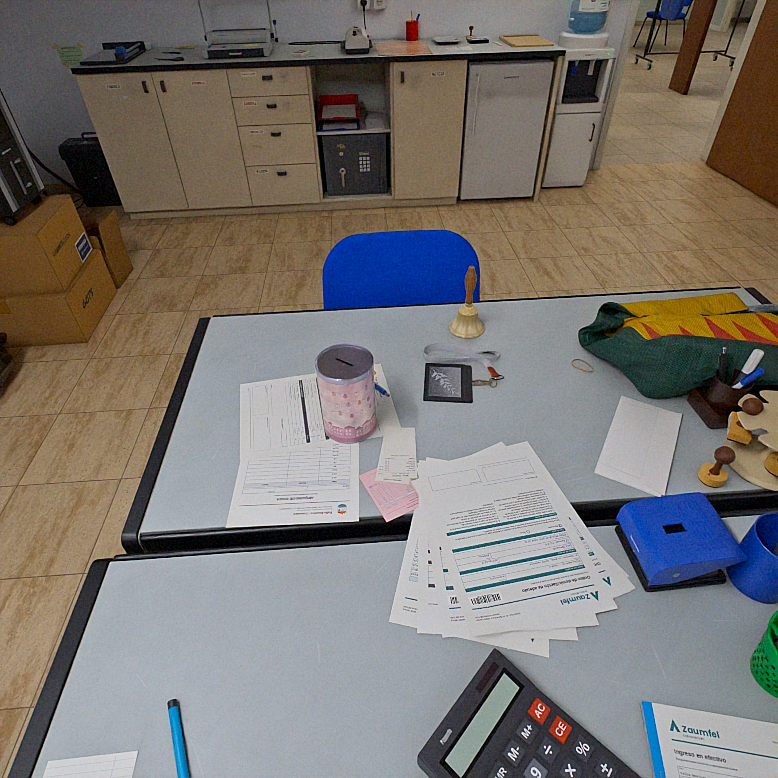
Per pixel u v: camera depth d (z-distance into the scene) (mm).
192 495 864
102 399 2150
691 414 981
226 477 891
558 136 3506
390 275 1388
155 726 613
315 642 682
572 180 3713
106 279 2686
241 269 2954
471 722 580
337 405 880
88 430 2017
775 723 602
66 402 2141
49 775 579
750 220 3296
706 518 722
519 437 946
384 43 3234
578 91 3435
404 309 1271
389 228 3317
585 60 3319
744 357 937
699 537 702
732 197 3574
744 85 3612
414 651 671
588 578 737
